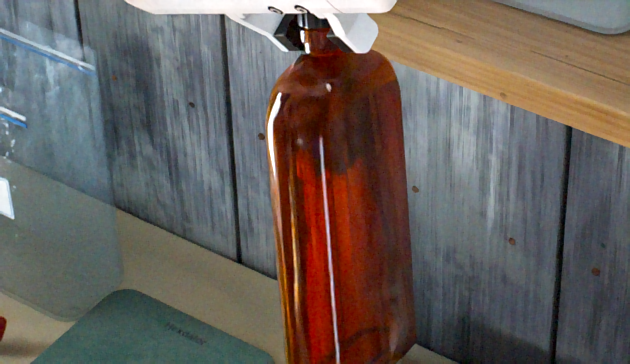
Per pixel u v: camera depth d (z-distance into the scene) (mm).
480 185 1221
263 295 1389
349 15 815
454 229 1259
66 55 1307
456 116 1200
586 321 1231
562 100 862
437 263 1289
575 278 1216
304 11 792
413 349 1338
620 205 1156
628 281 1188
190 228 1443
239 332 1353
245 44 1289
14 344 1338
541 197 1192
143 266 1418
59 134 1484
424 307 1323
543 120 1155
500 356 1302
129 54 1372
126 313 1344
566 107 863
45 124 1364
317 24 839
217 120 1351
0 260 1358
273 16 863
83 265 1418
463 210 1244
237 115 1336
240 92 1320
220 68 1317
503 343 1292
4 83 1492
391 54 914
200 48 1318
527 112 1160
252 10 820
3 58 1474
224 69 1318
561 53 887
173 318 1340
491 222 1233
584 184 1165
